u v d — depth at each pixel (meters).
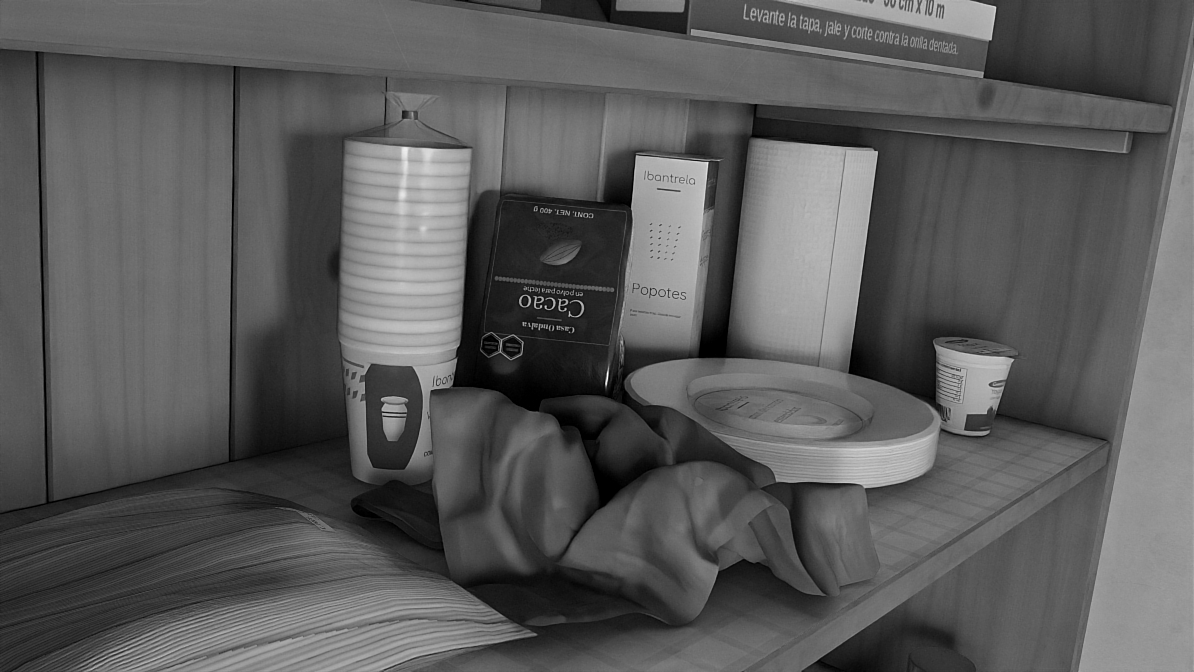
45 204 0.627
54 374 0.649
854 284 1.028
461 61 0.321
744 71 0.432
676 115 1.055
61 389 0.654
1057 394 0.999
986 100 0.617
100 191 0.649
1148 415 1.257
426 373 0.712
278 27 0.274
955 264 1.043
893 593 0.658
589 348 0.831
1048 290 0.993
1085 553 1.000
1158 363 1.245
